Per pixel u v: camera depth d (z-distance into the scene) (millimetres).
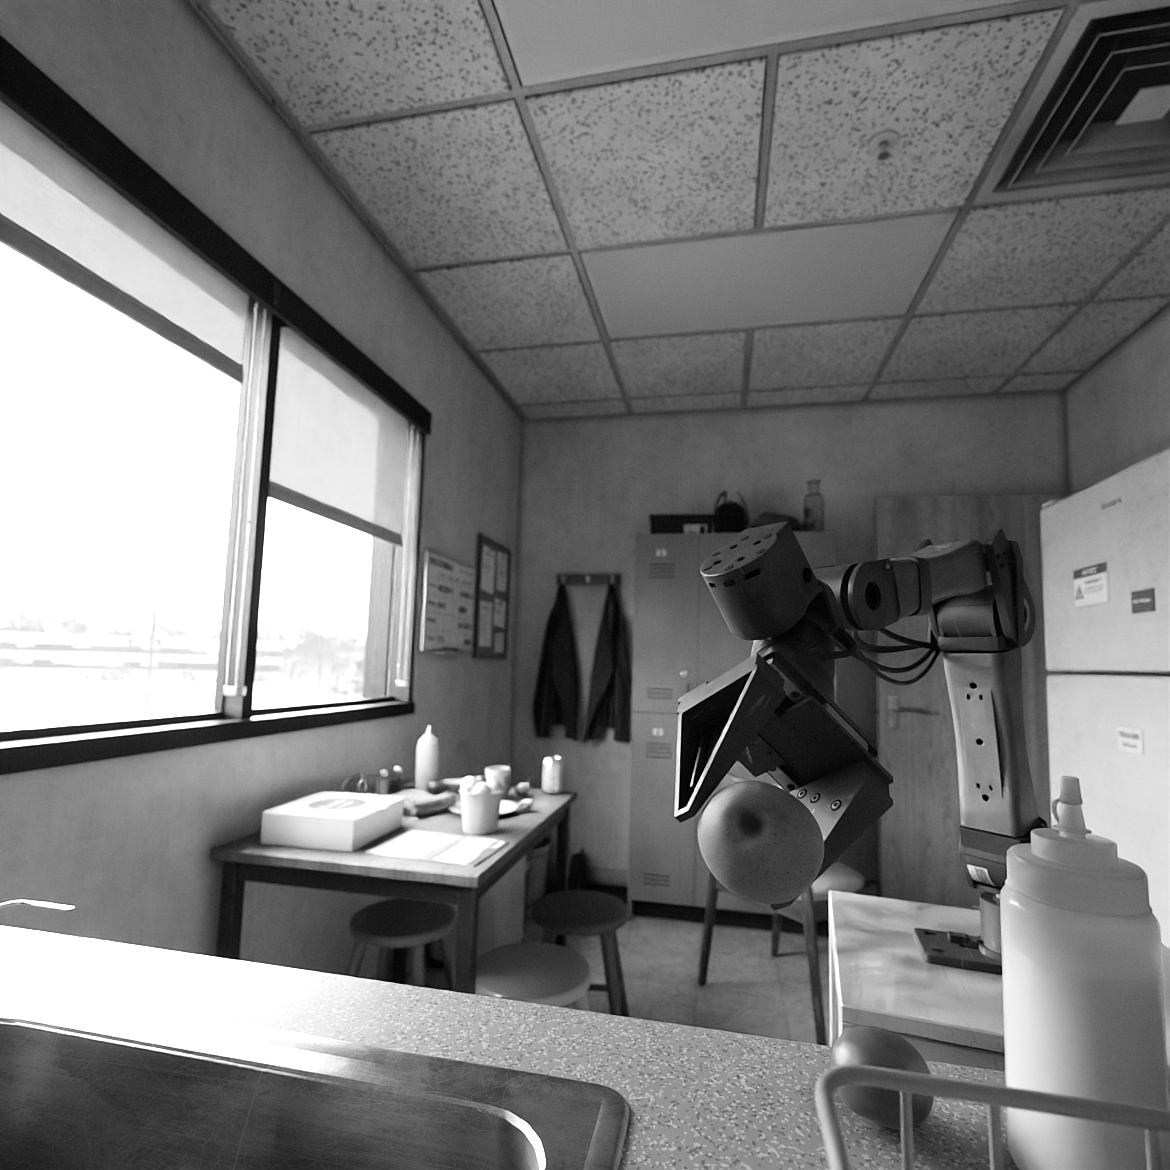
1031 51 1430
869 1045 386
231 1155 418
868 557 3233
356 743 2045
